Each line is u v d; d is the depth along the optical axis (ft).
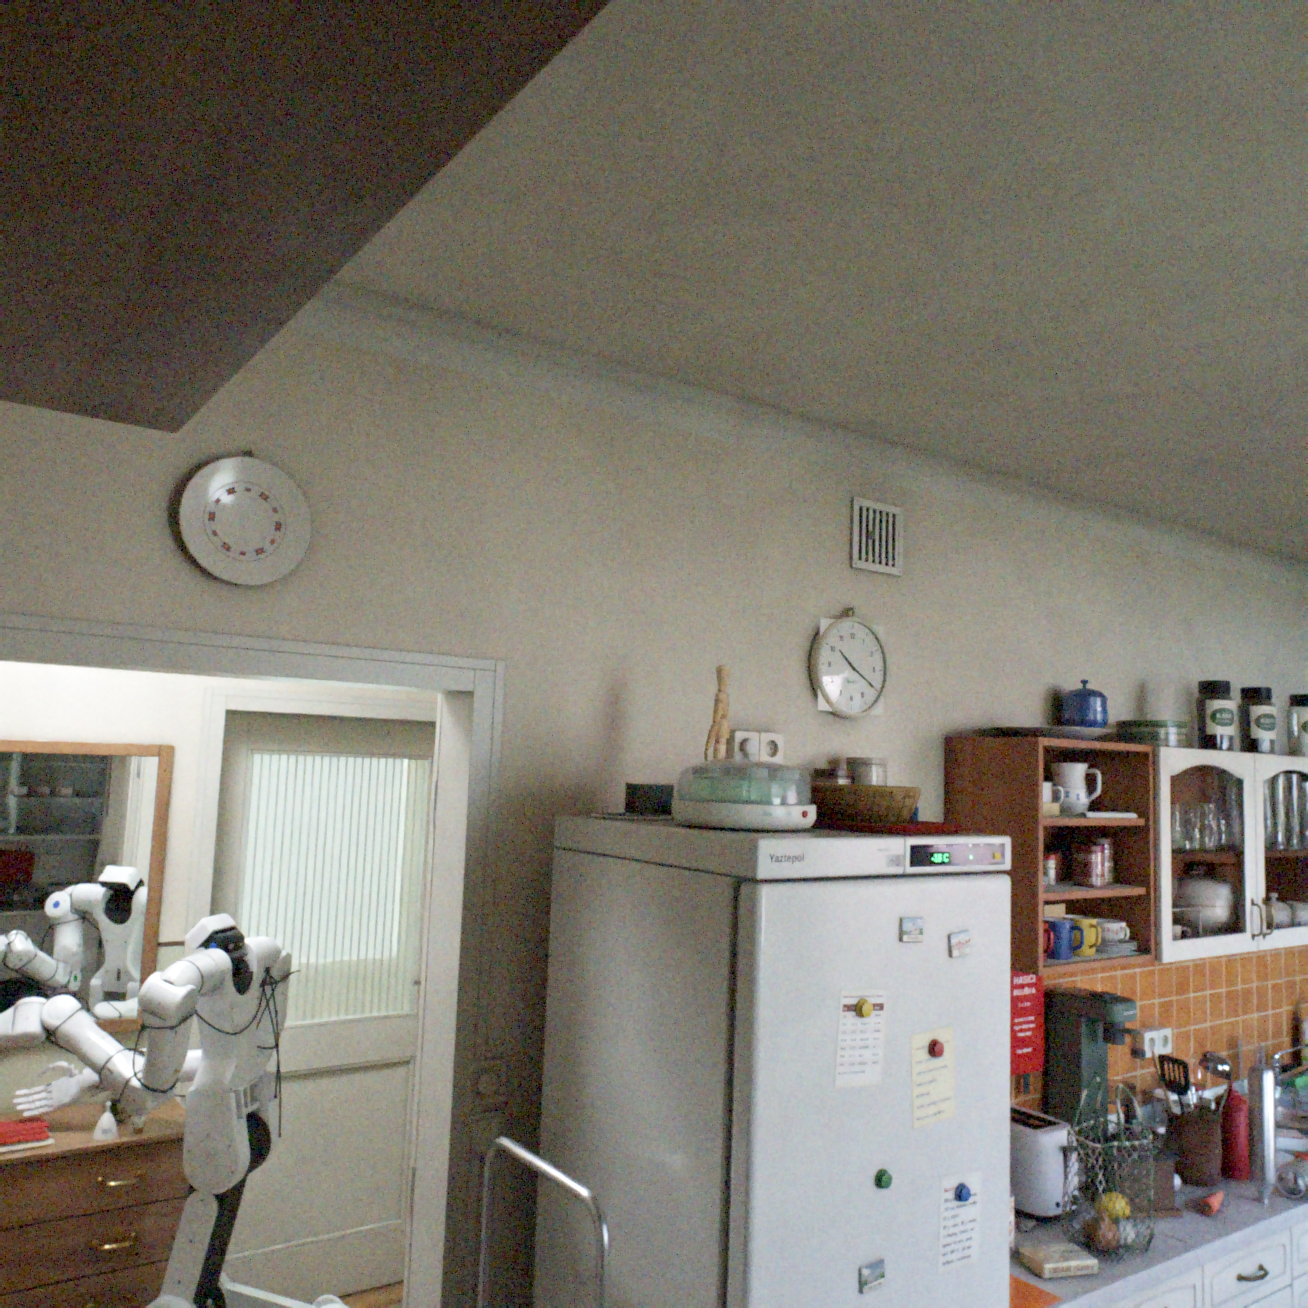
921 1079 5.880
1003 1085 6.268
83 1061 8.732
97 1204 9.549
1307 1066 11.801
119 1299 9.600
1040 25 4.069
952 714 9.591
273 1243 11.994
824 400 8.265
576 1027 6.520
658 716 7.768
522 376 7.306
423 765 13.351
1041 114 4.613
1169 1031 10.959
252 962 9.442
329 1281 12.260
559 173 5.217
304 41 1.045
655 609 7.813
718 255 5.990
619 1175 6.032
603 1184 6.148
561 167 5.164
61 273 1.582
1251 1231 8.190
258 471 6.192
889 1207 5.686
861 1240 5.558
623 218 5.624
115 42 1.057
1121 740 10.440
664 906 5.920
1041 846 8.670
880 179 5.164
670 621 7.883
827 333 6.999
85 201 1.370
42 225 1.438
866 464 9.166
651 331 7.076
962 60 4.285
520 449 7.261
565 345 7.370
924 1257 5.810
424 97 1.127
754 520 8.409
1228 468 9.634
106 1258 9.562
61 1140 9.603
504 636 7.103
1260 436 8.724
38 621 5.567
